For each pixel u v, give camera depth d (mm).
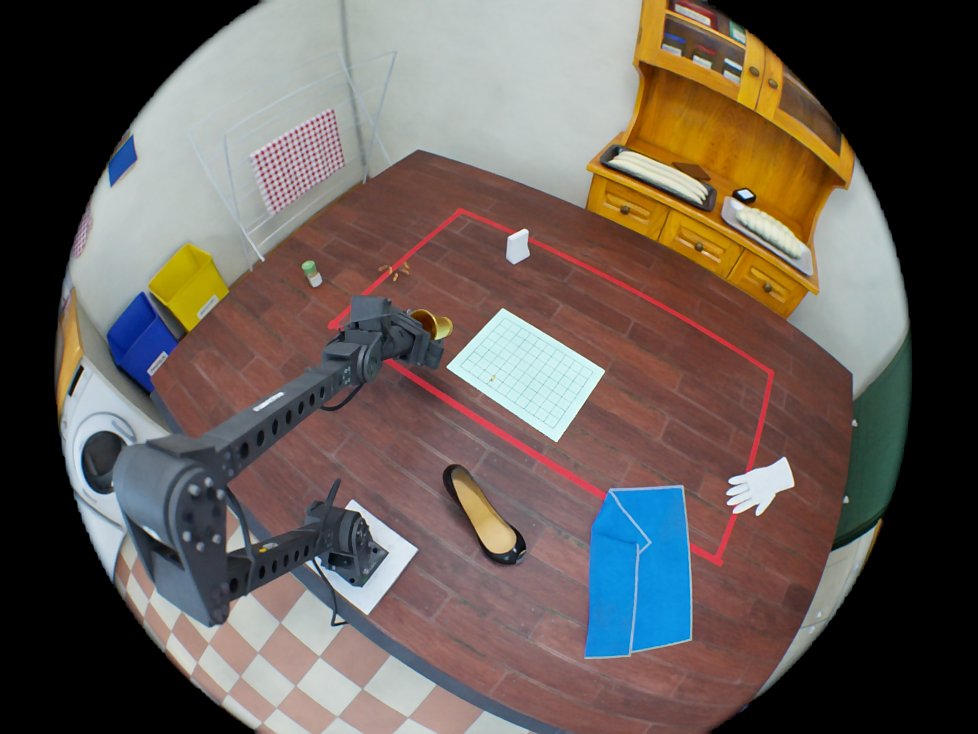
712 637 596
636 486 783
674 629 617
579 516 751
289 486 763
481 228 1181
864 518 847
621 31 1005
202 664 957
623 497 770
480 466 804
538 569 697
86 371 835
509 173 1871
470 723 1005
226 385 881
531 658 603
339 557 611
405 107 1845
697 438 839
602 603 655
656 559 699
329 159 1568
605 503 755
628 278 1090
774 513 733
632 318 1014
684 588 662
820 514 715
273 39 1202
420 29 1385
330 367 499
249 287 1053
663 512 750
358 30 1500
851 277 1093
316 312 1002
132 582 1075
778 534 704
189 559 187
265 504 738
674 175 1122
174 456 212
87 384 855
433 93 1689
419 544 718
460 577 687
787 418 863
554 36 1164
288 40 1287
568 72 1279
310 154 1458
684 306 1045
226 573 229
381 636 620
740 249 1079
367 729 954
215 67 1035
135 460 191
